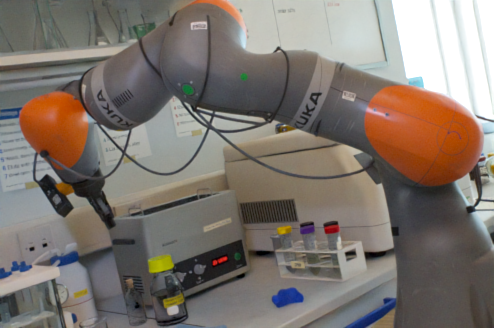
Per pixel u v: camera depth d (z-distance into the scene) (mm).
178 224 1541
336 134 1100
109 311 1619
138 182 1863
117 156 1825
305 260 1573
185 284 1535
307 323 1272
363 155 1598
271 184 1770
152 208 1677
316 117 1089
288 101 1075
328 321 1354
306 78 1070
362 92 1073
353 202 1569
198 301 1530
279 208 1764
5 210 1606
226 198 1645
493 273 1083
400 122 1048
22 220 1632
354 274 1462
